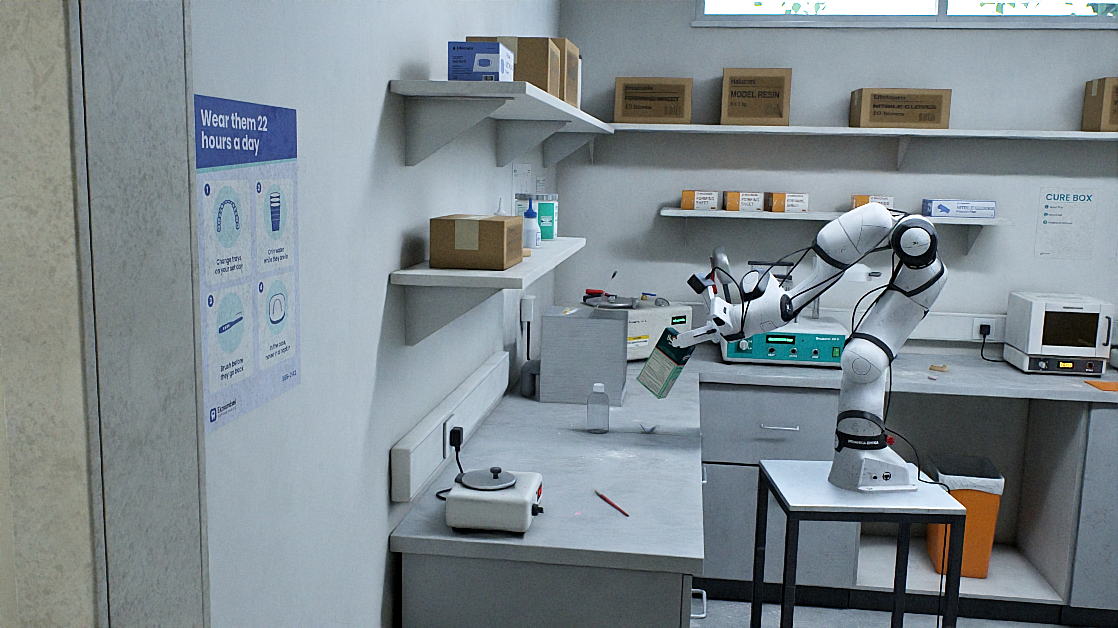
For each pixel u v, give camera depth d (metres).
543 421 2.852
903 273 2.454
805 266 4.095
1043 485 3.823
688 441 2.678
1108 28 3.795
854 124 3.855
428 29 2.092
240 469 1.286
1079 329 3.857
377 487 1.874
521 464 2.437
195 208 0.725
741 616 3.653
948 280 4.028
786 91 3.784
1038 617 3.651
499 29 2.839
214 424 1.206
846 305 4.096
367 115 1.725
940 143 3.955
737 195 3.892
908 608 3.710
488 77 1.933
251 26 1.263
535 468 2.407
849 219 2.452
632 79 3.849
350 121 1.641
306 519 1.522
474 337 2.680
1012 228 3.966
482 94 1.848
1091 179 3.901
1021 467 4.067
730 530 3.684
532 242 2.515
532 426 2.794
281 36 1.355
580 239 2.873
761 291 2.506
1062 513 3.622
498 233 1.958
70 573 0.621
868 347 2.430
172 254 0.696
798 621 3.623
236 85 1.229
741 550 3.690
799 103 4.003
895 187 4.002
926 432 4.097
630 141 4.114
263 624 1.379
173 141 0.691
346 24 1.603
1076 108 3.870
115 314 0.629
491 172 2.812
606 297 3.859
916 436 4.104
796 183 4.051
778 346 3.702
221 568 1.244
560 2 4.061
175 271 0.701
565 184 4.176
